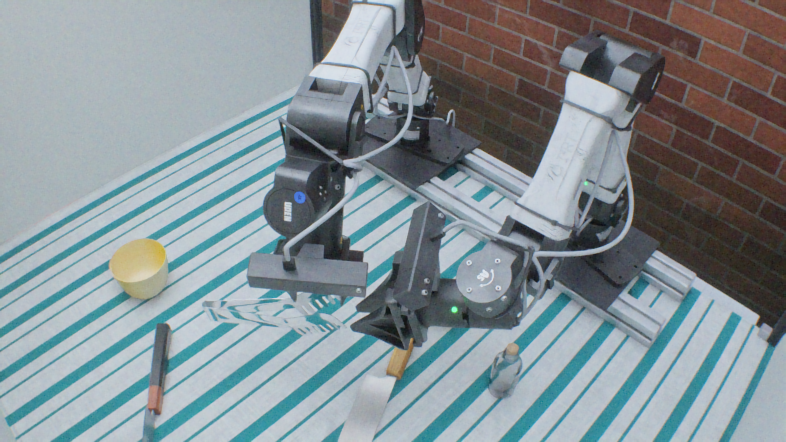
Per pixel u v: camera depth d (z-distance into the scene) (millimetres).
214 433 785
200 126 1280
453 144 1176
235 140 1271
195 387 837
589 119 639
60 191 1087
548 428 800
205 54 1194
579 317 943
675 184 1810
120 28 1020
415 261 628
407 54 848
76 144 1068
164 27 1089
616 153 779
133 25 1037
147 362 863
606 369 870
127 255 957
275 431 792
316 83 675
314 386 847
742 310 953
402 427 802
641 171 1878
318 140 653
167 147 1240
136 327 910
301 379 855
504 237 643
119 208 1110
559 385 851
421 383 854
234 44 1236
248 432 789
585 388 847
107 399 812
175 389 832
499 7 1936
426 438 790
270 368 866
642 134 1808
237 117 1334
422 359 884
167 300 952
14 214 1027
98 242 1043
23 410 783
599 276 945
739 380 846
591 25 1739
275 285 632
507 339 912
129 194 1140
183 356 875
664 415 809
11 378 821
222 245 1045
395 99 1058
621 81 614
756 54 1418
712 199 1737
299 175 599
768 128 1494
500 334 919
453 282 701
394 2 745
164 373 836
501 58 2043
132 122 1143
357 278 628
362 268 634
